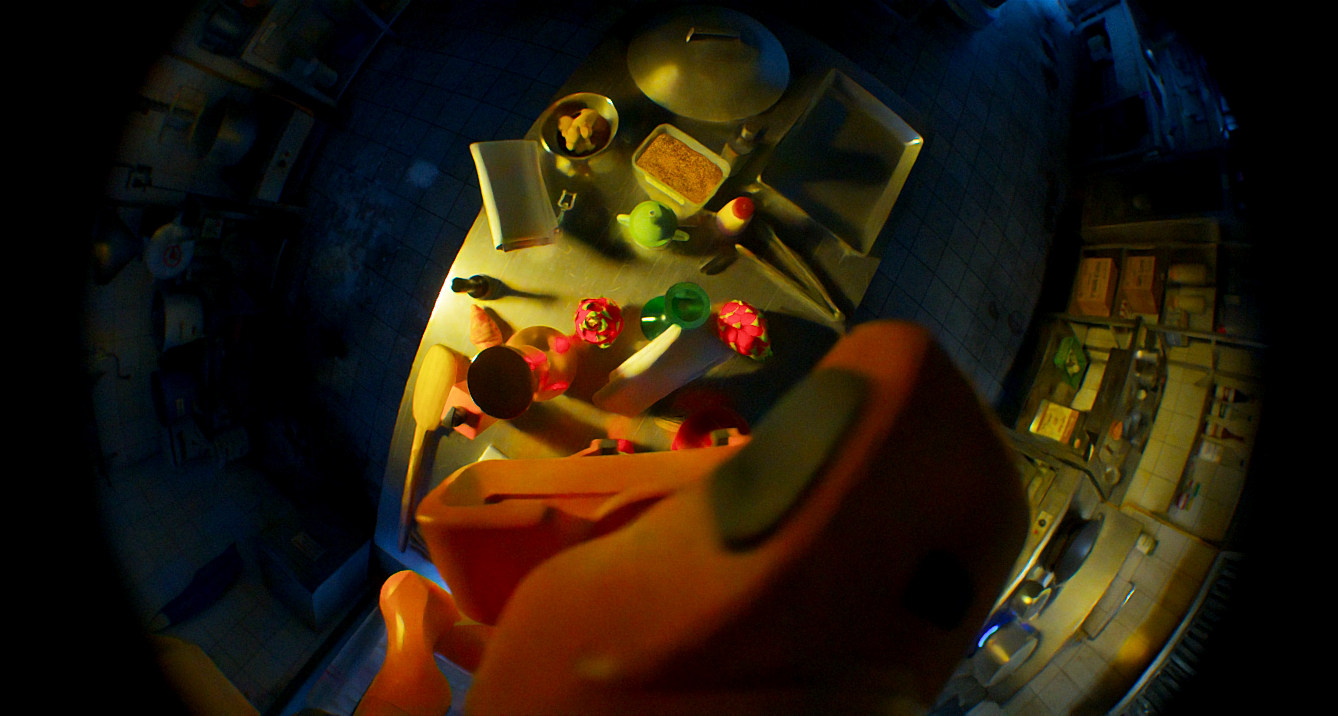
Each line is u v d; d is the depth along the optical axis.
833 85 0.626
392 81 1.202
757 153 0.654
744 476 0.052
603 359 0.706
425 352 0.680
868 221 0.686
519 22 1.213
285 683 0.596
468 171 1.348
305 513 1.269
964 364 1.640
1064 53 1.267
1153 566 0.552
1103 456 0.931
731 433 0.206
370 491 1.568
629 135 0.635
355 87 1.172
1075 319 1.315
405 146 1.290
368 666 1.863
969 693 1.107
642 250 0.676
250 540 1.049
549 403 0.714
